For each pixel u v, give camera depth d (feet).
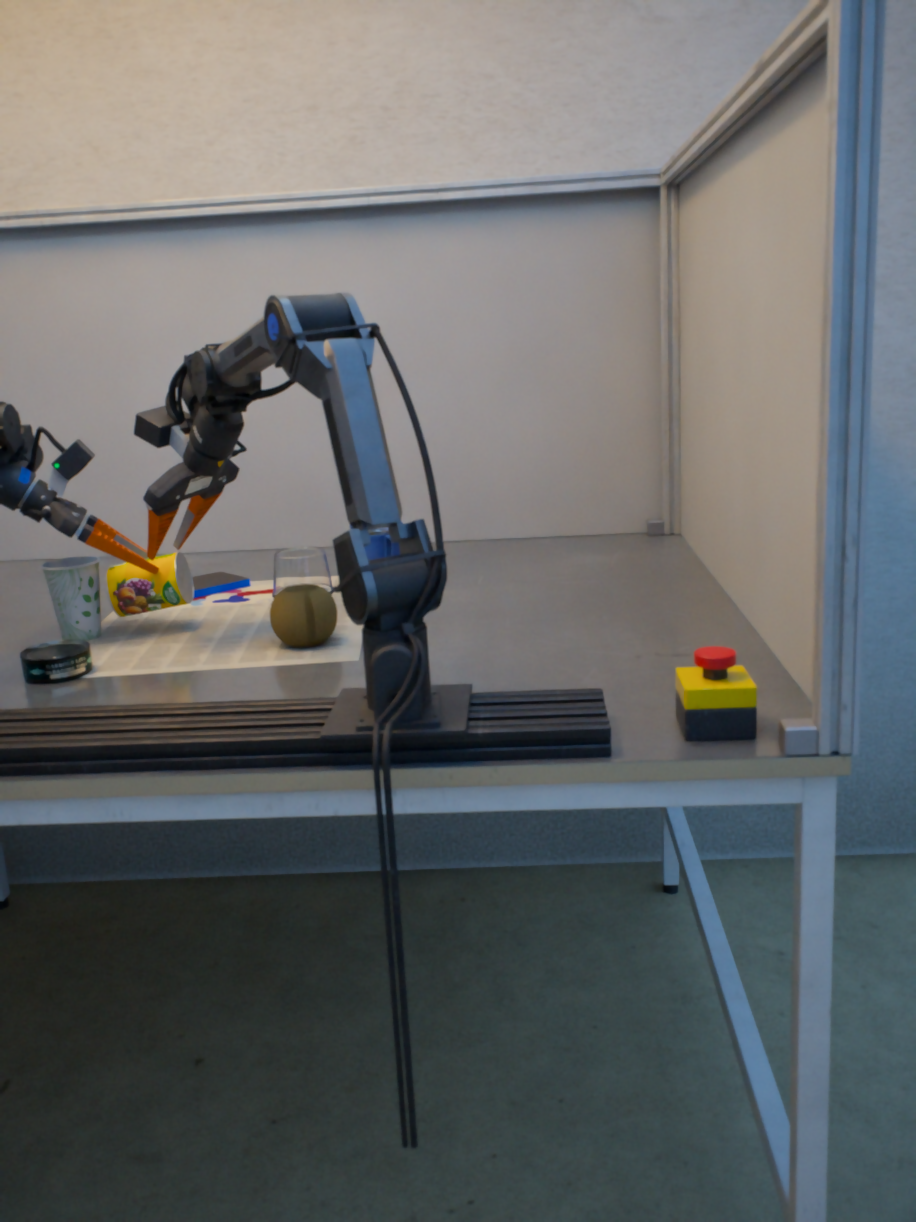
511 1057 5.868
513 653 4.572
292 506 7.072
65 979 6.842
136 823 7.962
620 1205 4.853
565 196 6.530
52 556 7.244
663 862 7.381
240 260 6.724
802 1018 3.597
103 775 3.516
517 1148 5.221
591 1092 5.569
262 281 6.746
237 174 6.877
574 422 6.843
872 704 7.555
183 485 4.700
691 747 3.467
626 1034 6.003
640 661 4.368
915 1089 5.467
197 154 6.857
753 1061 4.647
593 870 7.811
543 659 4.467
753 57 6.617
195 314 6.817
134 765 3.523
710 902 5.918
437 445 6.926
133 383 6.941
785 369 3.982
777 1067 5.677
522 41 6.640
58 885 8.050
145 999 6.582
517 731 3.422
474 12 6.611
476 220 6.591
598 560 6.261
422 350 6.791
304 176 6.866
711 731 3.503
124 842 8.002
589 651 4.539
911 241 6.834
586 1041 5.963
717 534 5.543
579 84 6.685
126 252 6.751
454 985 6.539
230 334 6.834
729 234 4.928
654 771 3.386
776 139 3.987
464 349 6.775
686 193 6.113
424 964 6.773
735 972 5.278
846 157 2.939
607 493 6.938
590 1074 5.702
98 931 7.381
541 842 7.888
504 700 3.701
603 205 6.530
